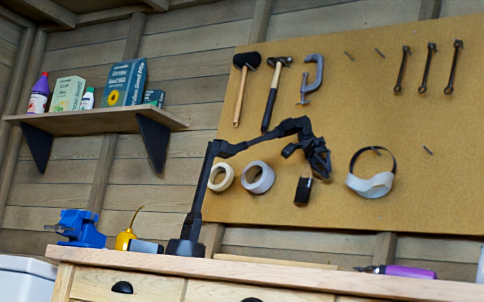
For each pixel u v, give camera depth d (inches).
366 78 126.81
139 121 149.01
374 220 119.81
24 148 186.73
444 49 119.11
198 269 107.97
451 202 112.62
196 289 110.28
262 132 136.47
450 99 116.52
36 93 174.80
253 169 135.15
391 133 121.50
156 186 155.37
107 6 174.42
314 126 131.12
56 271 136.97
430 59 118.54
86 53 180.08
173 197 151.69
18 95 189.78
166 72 161.37
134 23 168.63
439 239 115.26
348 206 123.31
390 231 118.31
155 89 151.14
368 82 126.39
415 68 121.52
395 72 123.63
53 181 176.66
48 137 176.59
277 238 133.79
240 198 137.58
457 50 115.99
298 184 128.11
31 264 134.00
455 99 116.01
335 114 129.00
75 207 169.64
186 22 161.09
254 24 146.27
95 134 171.17
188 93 155.82
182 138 153.92
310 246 129.19
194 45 157.98
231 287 106.44
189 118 154.00
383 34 126.73
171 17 164.39
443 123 116.33
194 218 119.45
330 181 126.53
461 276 111.86
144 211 156.11
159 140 152.06
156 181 155.70
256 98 140.69
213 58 153.70
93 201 163.41
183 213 149.06
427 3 123.75
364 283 91.38
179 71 158.97
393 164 117.94
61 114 161.53
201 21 158.33
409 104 120.70
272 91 136.87
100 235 127.40
